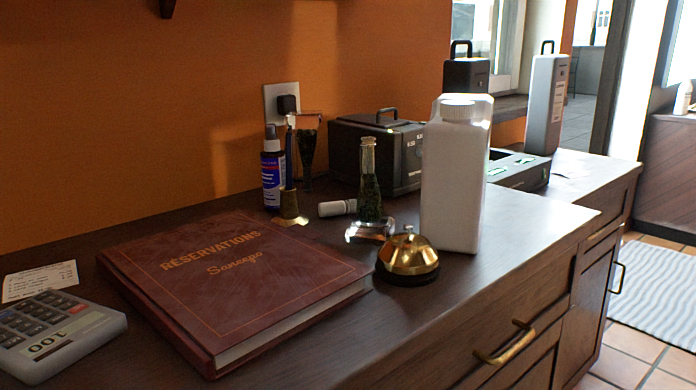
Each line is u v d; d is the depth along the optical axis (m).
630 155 2.567
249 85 0.873
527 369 0.771
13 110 0.641
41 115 0.664
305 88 0.960
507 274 0.591
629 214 2.704
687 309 1.966
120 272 0.562
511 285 0.603
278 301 0.489
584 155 1.423
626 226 2.707
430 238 0.646
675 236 2.584
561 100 1.389
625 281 2.190
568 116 6.256
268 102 0.901
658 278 2.211
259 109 0.899
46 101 0.664
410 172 0.867
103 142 0.727
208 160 0.853
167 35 0.753
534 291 0.712
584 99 7.677
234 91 0.855
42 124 0.667
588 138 5.011
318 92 0.985
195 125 0.821
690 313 1.939
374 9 1.034
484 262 0.619
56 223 0.710
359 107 1.074
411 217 0.772
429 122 0.603
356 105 1.066
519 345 0.614
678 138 2.448
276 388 0.407
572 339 1.329
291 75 0.929
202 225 0.686
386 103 1.131
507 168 1.066
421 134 0.862
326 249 0.603
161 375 0.425
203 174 0.853
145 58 0.739
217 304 0.486
